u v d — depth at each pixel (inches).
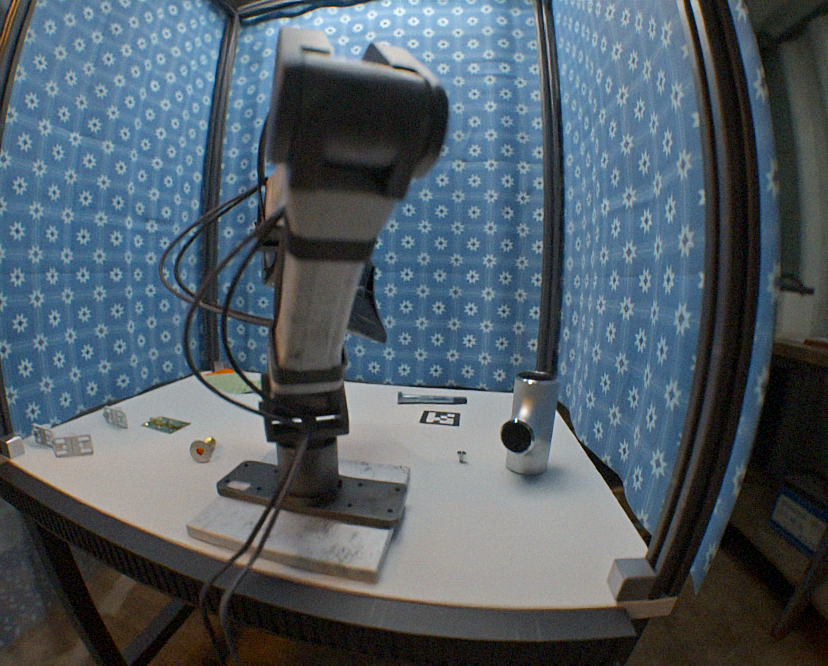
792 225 44.16
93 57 17.53
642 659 26.48
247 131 33.16
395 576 10.64
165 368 30.58
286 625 9.28
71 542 11.04
